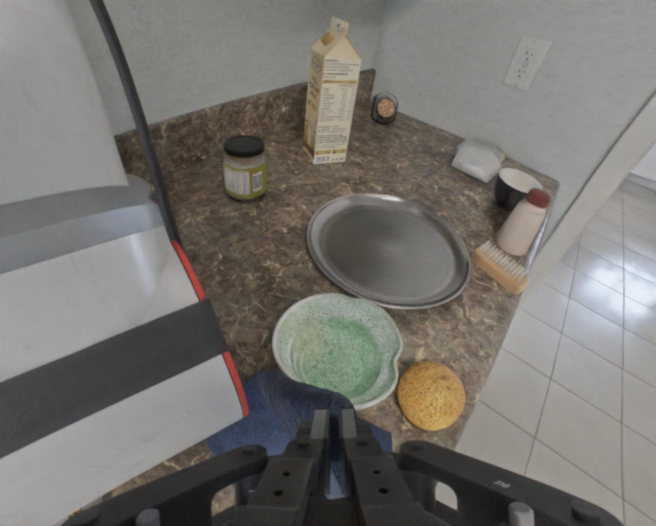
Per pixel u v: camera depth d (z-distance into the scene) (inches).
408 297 17.44
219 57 21.98
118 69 8.48
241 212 21.02
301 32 26.54
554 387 54.06
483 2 27.56
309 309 13.96
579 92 26.53
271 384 10.14
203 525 3.19
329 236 20.23
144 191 11.21
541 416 50.00
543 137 30.20
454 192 26.12
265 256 18.45
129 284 5.33
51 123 4.85
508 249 21.15
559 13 24.80
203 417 5.95
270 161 26.11
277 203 22.12
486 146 30.98
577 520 2.42
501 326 16.76
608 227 97.19
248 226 20.11
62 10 5.47
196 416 5.83
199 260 17.65
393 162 28.47
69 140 5.07
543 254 35.49
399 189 25.28
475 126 33.99
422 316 16.68
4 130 4.41
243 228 19.93
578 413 50.84
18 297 4.26
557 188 30.11
